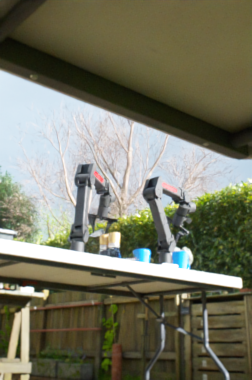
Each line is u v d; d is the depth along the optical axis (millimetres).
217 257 7679
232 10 538
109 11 544
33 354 8240
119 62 639
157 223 2428
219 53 616
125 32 579
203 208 8094
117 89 683
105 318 7093
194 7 535
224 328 5880
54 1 530
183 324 5855
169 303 6236
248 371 4981
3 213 19803
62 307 7703
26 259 1898
